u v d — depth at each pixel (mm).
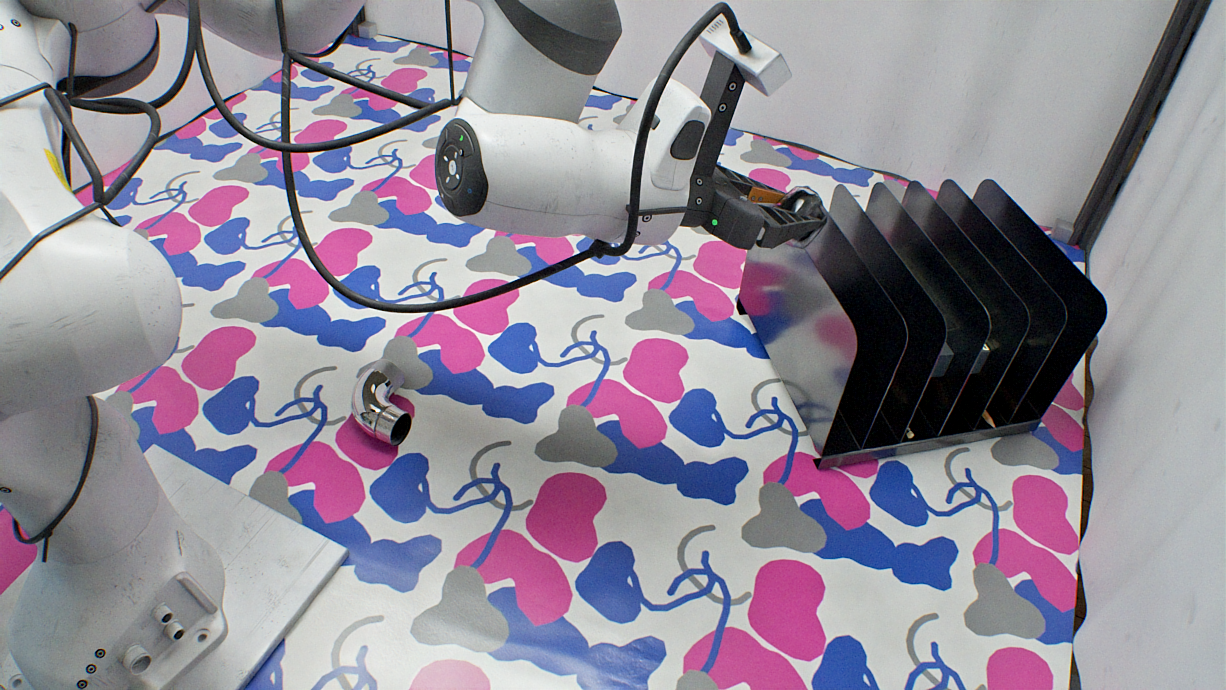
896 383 903
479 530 813
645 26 1411
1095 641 724
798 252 873
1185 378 749
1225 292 719
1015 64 1188
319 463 853
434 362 976
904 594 797
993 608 791
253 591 726
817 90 1361
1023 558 837
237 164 1255
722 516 850
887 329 818
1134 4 1053
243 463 843
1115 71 1123
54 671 581
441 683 695
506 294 1076
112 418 576
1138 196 1105
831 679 727
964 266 916
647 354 1016
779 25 1309
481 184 545
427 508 826
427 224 1174
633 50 1448
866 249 928
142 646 623
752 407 966
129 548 596
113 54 625
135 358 491
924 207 978
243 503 794
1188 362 759
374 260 1105
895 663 742
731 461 905
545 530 820
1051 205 1296
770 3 1290
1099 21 1090
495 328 1027
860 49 1280
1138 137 1133
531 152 551
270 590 729
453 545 798
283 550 761
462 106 612
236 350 961
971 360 845
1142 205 1090
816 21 1282
